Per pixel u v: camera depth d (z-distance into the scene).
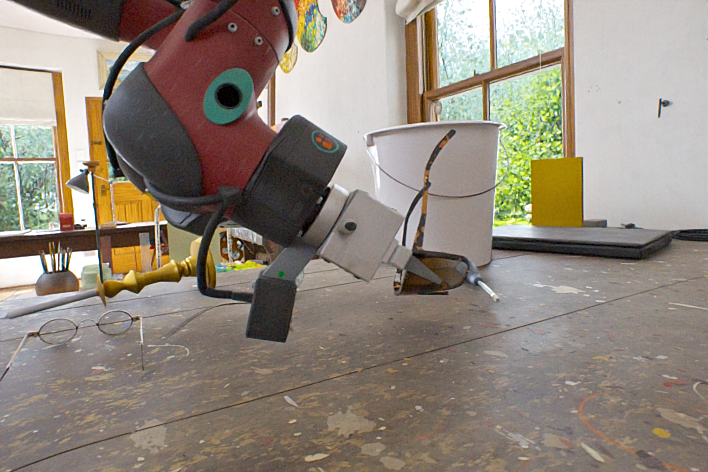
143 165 0.323
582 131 1.435
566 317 0.495
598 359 0.377
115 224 2.886
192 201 0.323
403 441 0.272
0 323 0.579
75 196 4.875
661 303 0.530
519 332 0.455
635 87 1.279
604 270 0.728
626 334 0.433
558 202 1.210
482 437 0.271
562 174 1.197
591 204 1.428
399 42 2.433
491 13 1.996
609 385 0.328
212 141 0.316
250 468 0.251
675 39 1.189
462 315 0.520
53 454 0.275
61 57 4.745
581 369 0.360
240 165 0.321
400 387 0.344
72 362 0.425
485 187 0.793
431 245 0.786
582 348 0.404
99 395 0.351
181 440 0.283
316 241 0.352
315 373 0.377
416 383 0.350
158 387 0.363
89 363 0.421
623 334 0.433
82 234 2.783
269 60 0.356
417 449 0.263
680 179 1.199
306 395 0.338
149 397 0.345
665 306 0.517
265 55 0.350
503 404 0.310
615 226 1.365
